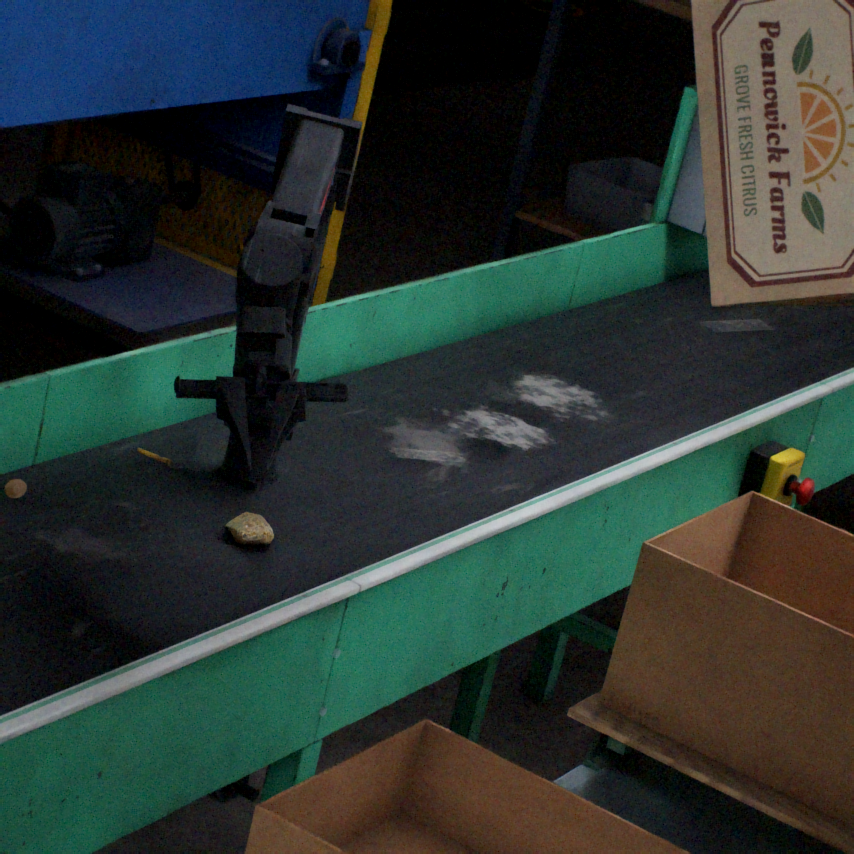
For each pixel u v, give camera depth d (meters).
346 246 6.853
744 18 2.323
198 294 4.802
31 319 5.243
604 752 3.014
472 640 3.023
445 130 8.346
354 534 2.913
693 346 3.905
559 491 3.092
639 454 3.390
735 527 3.033
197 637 2.491
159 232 5.100
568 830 2.424
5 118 3.921
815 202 2.289
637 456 3.274
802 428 3.739
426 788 2.503
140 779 2.480
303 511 2.942
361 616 2.753
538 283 3.841
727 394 3.721
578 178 6.674
